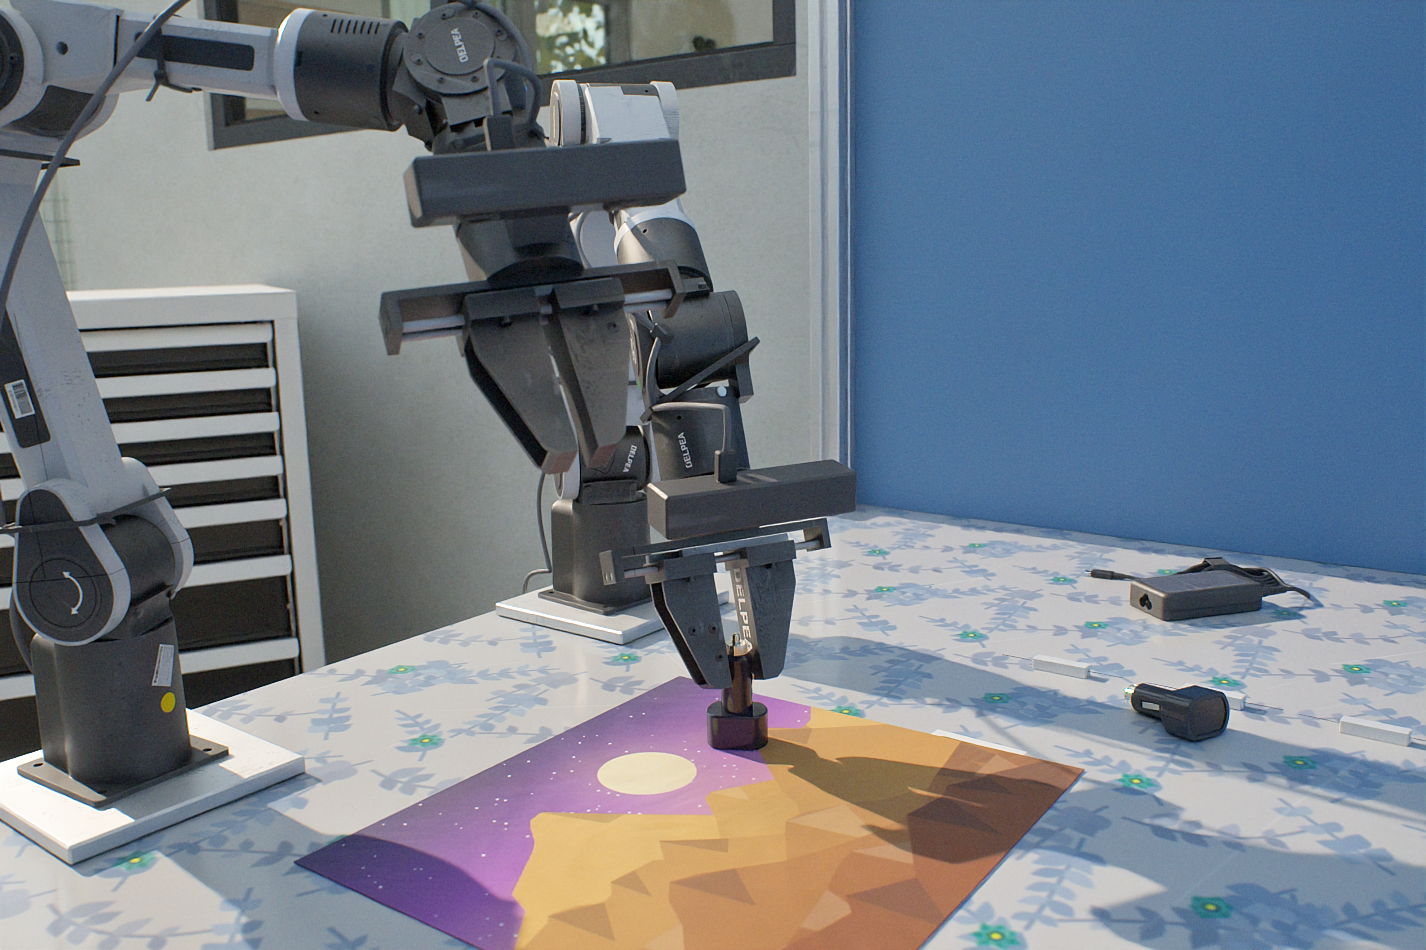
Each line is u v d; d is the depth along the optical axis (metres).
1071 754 0.742
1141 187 1.219
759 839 0.642
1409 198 1.074
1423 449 1.100
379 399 2.475
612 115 0.878
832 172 1.388
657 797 0.694
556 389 0.565
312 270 2.545
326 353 2.560
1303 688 0.841
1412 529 1.116
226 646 2.060
